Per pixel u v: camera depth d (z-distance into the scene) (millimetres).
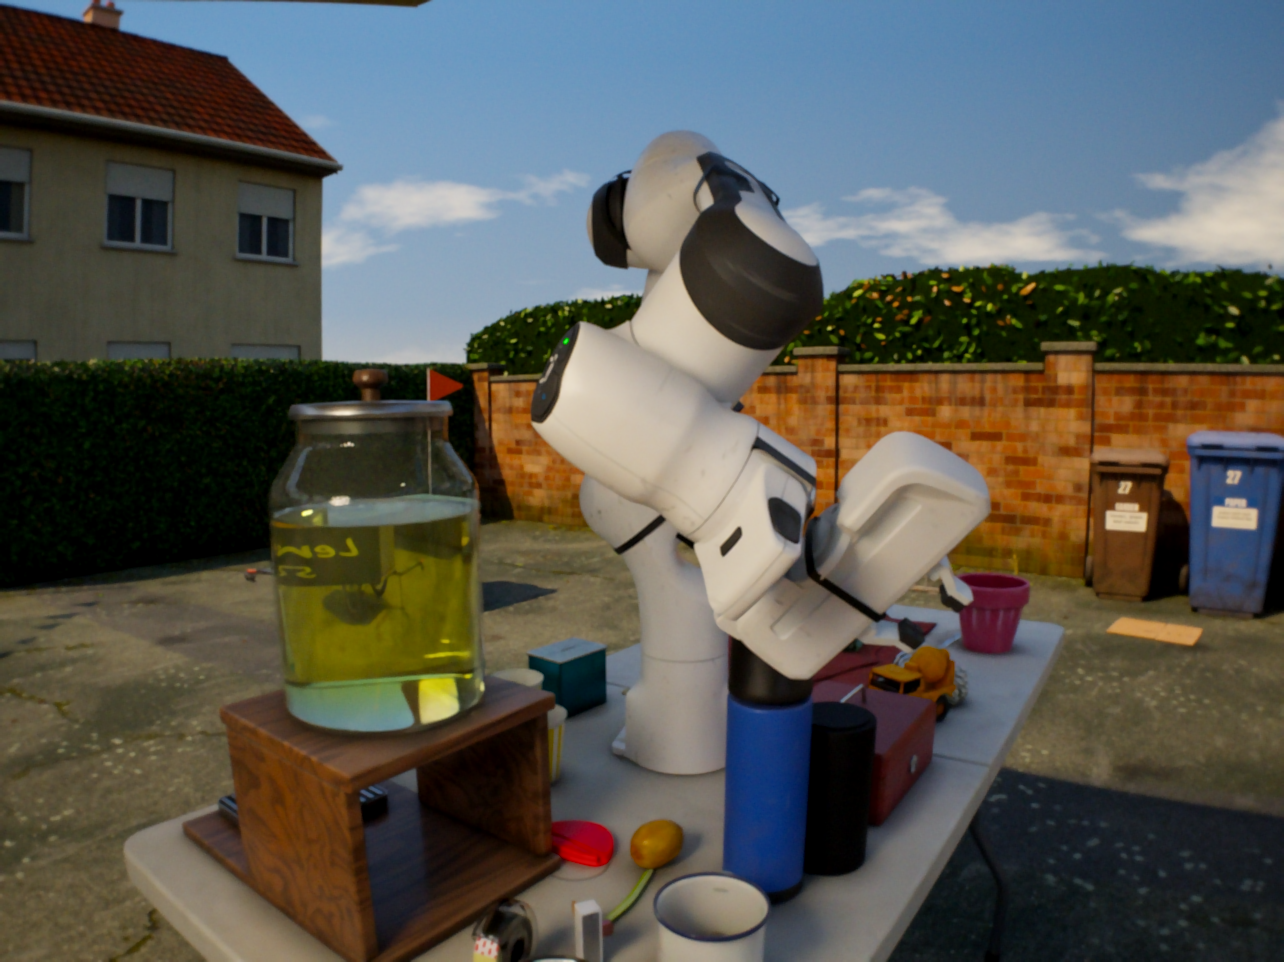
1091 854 1922
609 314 8133
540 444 8104
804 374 6334
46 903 1660
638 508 953
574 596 5040
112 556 5621
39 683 3180
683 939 541
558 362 487
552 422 488
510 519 8417
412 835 791
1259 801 2069
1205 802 2112
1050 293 5625
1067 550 5256
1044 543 5349
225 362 6366
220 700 3130
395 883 701
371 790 855
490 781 787
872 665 1347
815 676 1296
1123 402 4986
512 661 3750
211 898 673
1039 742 2664
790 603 549
